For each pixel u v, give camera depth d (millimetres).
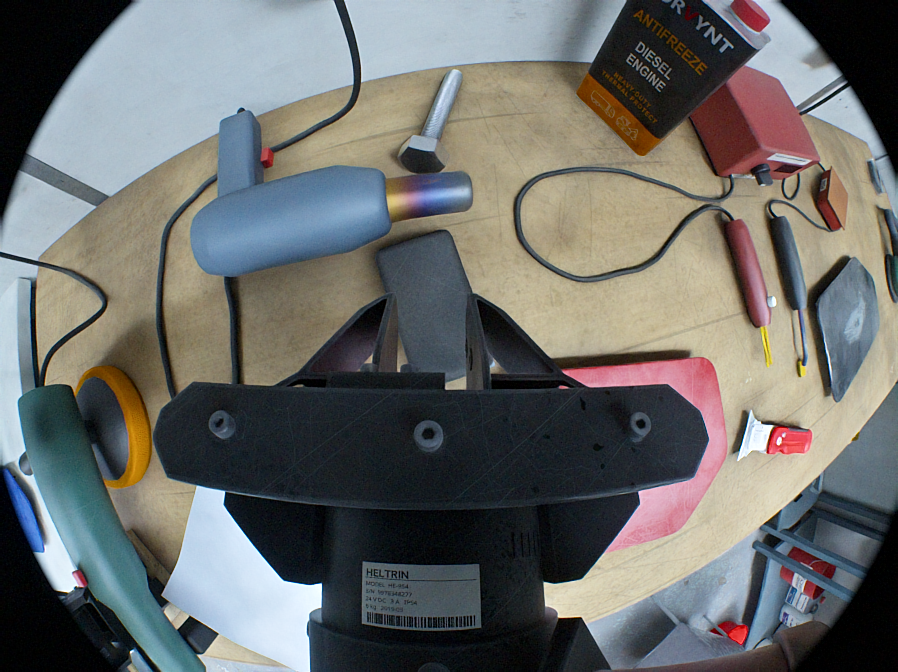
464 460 53
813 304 320
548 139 300
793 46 193
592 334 296
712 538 299
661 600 1210
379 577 54
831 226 320
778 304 314
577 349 294
